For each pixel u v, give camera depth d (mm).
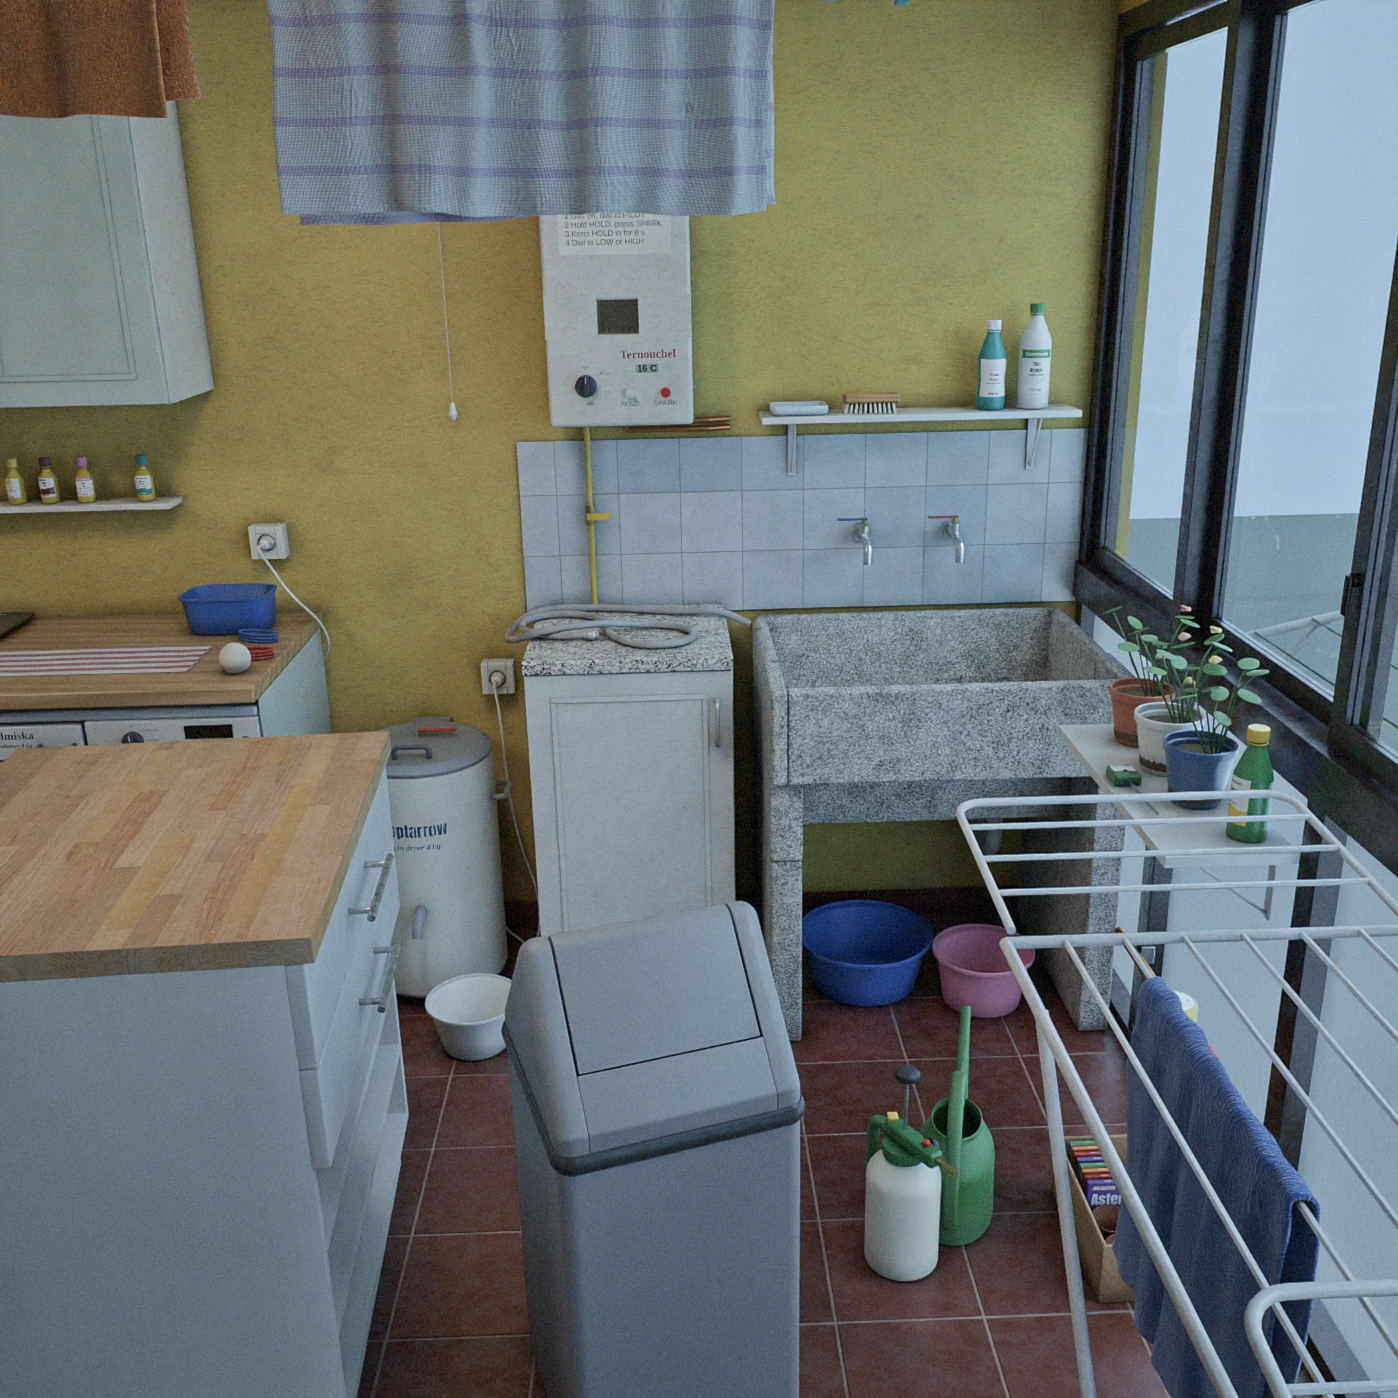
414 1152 2770
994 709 2836
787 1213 1920
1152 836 2257
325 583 3348
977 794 3138
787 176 3076
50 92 1193
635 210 1500
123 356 2851
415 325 3156
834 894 3660
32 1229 1825
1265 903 2312
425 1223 2570
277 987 1741
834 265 3142
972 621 3383
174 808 2123
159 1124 1790
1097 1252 2339
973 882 3672
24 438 3212
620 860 3110
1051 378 3241
